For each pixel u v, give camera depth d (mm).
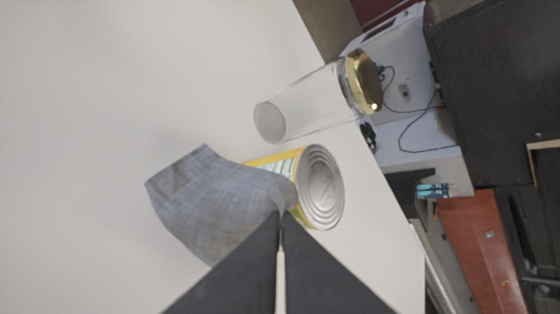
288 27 398
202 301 65
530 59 1241
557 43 1160
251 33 321
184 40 238
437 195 1649
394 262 529
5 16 145
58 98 156
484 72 1366
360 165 501
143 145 189
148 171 187
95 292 149
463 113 1553
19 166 137
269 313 62
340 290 70
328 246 351
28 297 129
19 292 127
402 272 552
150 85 203
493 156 1638
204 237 169
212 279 75
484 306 2355
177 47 231
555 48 1173
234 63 284
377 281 446
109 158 170
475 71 1383
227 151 249
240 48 298
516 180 1667
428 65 2054
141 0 213
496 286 2107
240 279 75
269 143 301
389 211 573
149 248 177
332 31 2764
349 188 441
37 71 151
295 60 392
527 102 1360
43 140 146
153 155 193
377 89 221
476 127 1570
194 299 66
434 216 1928
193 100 231
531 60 1241
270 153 299
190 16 250
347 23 3237
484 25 1241
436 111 2227
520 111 1402
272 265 85
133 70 195
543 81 1271
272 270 82
